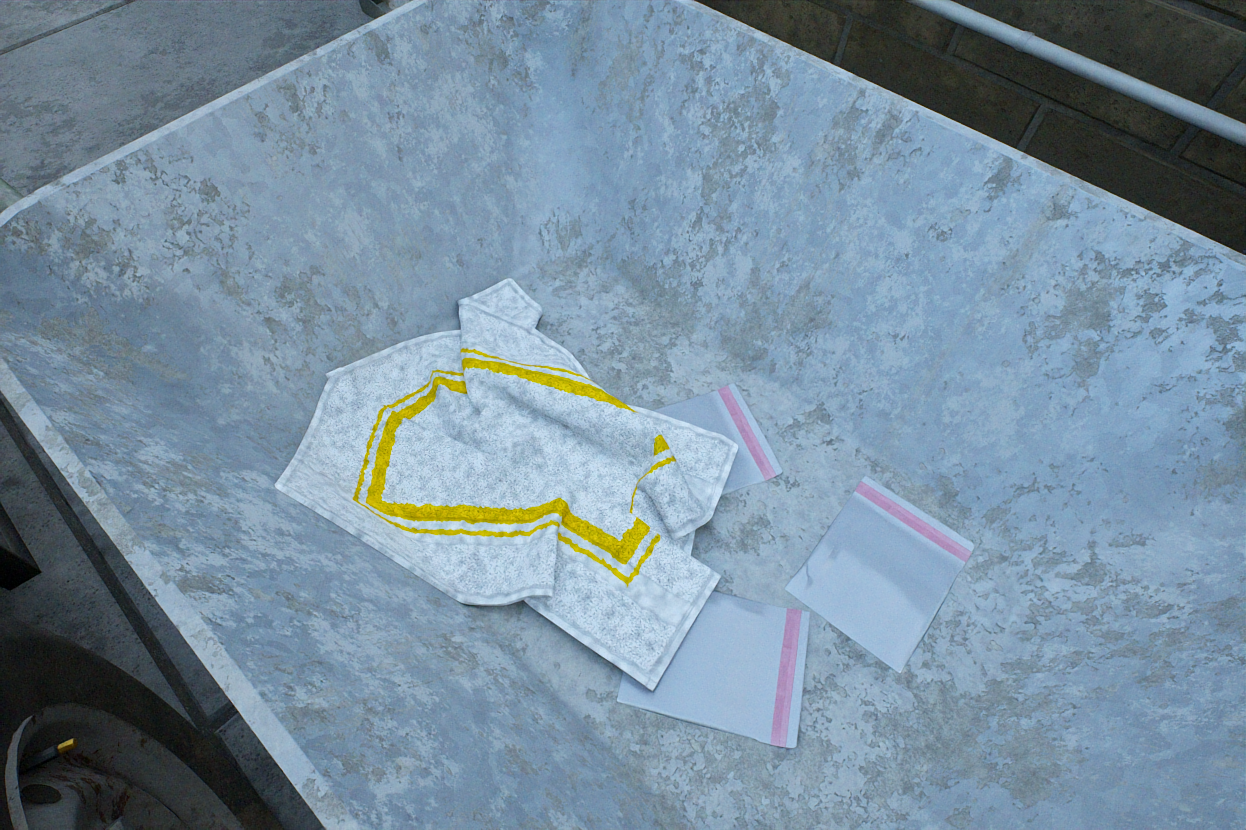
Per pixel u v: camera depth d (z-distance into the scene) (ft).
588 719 1.845
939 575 2.046
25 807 1.657
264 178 2.045
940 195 1.914
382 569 1.829
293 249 2.150
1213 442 1.711
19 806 1.478
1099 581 1.844
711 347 2.492
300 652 1.285
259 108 1.988
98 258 1.835
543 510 2.090
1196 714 1.412
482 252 2.575
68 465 1.337
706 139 2.277
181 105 5.177
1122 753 1.455
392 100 2.218
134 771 2.241
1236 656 1.451
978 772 1.667
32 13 5.856
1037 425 1.944
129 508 1.317
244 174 2.009
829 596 2.012
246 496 1.674
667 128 2.349
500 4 2.354
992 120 4.309
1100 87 3.802
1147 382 1.761
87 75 5.384
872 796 1.751
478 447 2.208
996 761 1.657
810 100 2.043
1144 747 1.433
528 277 2.681
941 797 1.684
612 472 2.220
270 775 2.835
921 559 2.072
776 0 4.854
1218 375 1.673
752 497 2.186
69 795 1.766
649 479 2.076
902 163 1.947
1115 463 1.855
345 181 2.194
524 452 2.216
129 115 5.118
